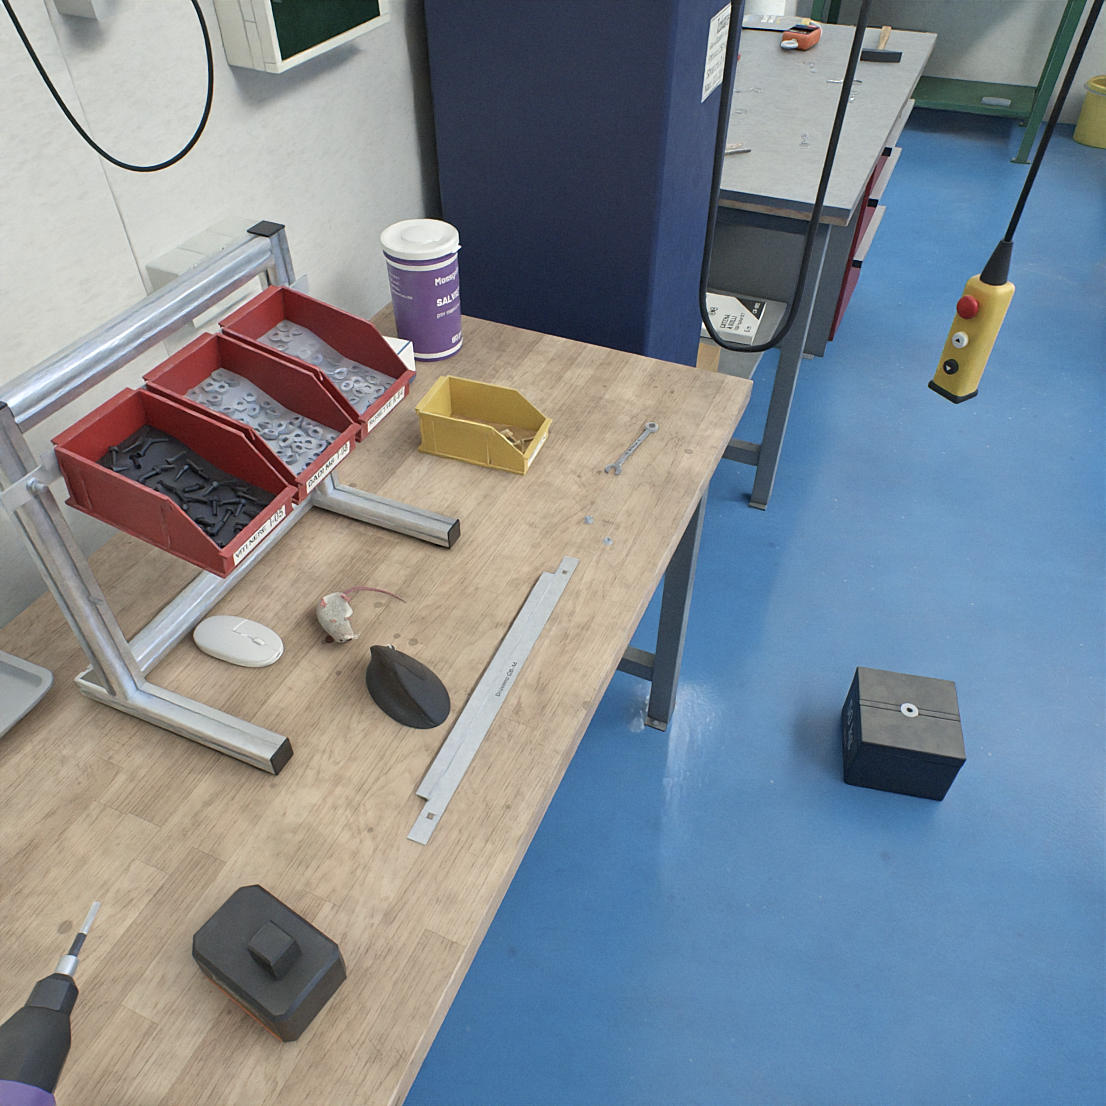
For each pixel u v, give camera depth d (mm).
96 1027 782
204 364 931
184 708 981
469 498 1288
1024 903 1790
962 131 4863
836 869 1837
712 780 1984
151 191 1196
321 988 770
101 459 839
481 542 1221
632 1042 1604
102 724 1006
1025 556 2500
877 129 2349
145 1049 769
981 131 4859
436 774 948
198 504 850
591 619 1119
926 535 2562
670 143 1550
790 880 1819
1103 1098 1552
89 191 1112
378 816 923
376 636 1099
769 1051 1595
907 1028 1624
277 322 1023
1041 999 1663
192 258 1233
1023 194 1308
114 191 1145
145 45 1130
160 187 1207
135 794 943
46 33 1013
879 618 2333
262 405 938
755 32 2998
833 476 2756
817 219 1564
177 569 1183
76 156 1084
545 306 1825
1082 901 1795
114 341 833
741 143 2256
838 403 3039
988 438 2894
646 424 1408
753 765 2012
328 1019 784
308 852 895
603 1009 1643
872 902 1788
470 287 1871
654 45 1434
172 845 901
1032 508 2646
